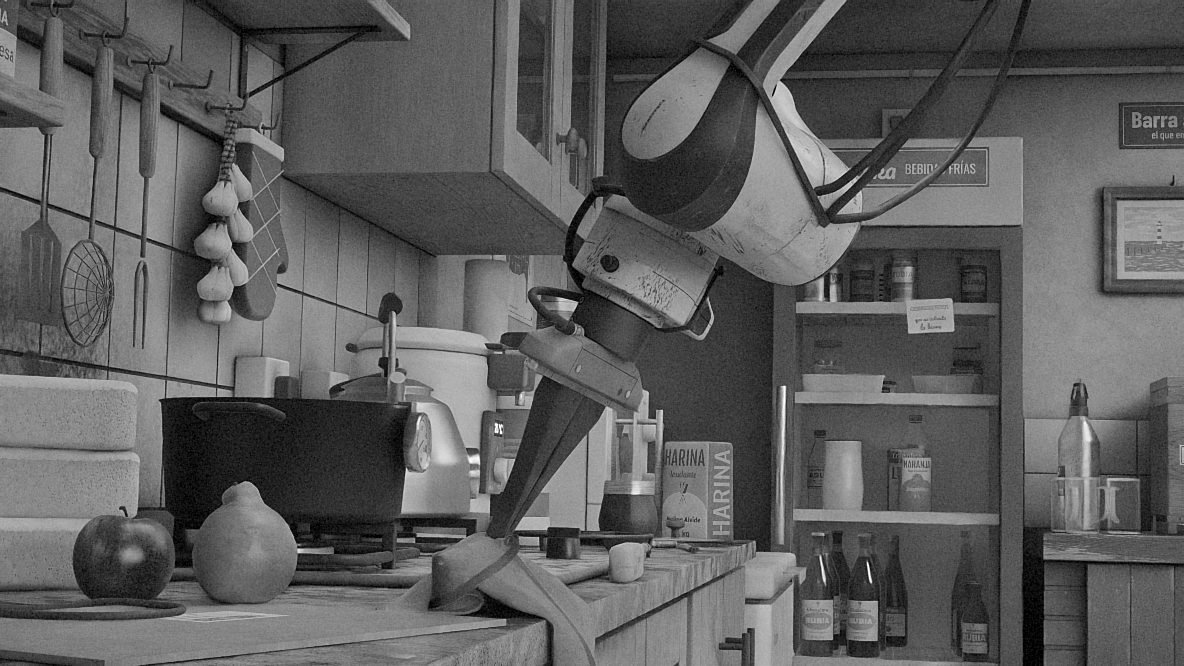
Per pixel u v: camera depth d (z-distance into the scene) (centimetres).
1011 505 404.5
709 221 104.3
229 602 112.8
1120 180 467.4
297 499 147.5
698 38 104.6
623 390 120.6
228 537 111.2
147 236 188.8
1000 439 406.7
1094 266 466.4
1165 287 460.8
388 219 267.3
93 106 166.7
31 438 127.8
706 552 236.6
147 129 177.2
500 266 297.4
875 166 107.1
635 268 113.7
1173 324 461.6
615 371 118.2
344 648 89.3
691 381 481.8
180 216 197.6
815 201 106.2
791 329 416.8
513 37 230.1
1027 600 448.2
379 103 228.4
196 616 101.9
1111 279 463.7
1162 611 397.2
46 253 156.3
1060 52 473.2
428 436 158.7
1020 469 404.9
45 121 139.8
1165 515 428.5
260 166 207.2
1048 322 467.1
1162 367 461.1
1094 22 444.0
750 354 479.8
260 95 222.8
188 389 200.4
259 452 147.1
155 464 191.5
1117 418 461.8
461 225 271.9
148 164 177.1
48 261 156.7
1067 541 400.8
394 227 275.6
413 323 296.2
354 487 150.1
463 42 227.2
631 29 461.7
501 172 225.9
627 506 232.3
